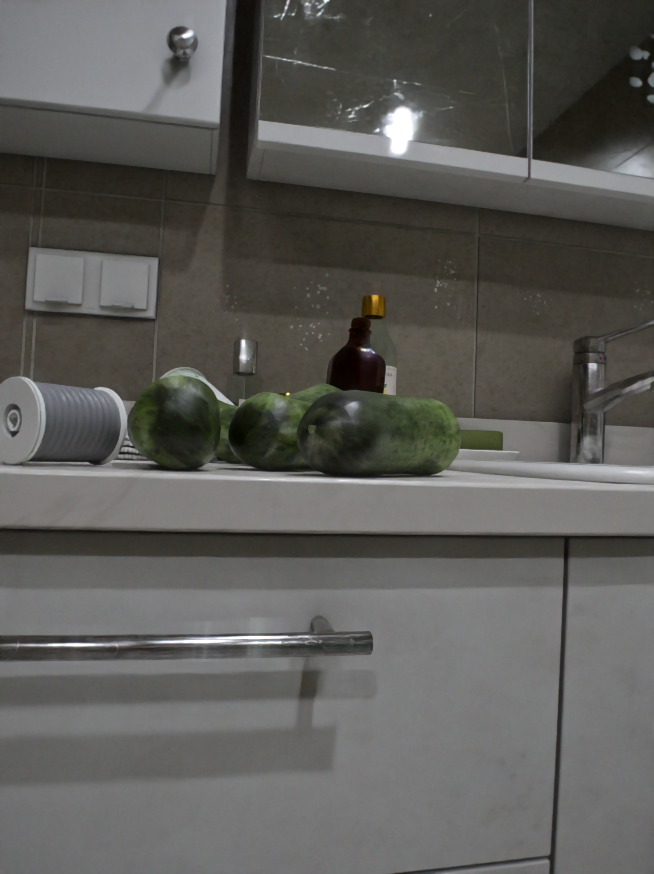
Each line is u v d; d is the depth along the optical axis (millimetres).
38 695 328
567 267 953
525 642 384
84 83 683
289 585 356
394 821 365
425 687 371
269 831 351
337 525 342
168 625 342
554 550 389
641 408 974
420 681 370
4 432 357
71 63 681
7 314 795
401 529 349
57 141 760
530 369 937
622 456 946
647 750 400
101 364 817
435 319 909
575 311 954
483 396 921
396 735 367
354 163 798
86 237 816
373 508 346
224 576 349
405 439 390
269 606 354
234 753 348
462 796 374
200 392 366
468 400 916
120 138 750
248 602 351
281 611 355
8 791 324
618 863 395
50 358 804
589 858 390
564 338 950
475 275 923
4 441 356
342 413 359
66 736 331
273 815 351
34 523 311
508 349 930
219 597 348
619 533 377
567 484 383
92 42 686
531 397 936
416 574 371
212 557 348
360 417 359
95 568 336
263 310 860
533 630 385
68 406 361
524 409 934
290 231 869
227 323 850
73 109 687
